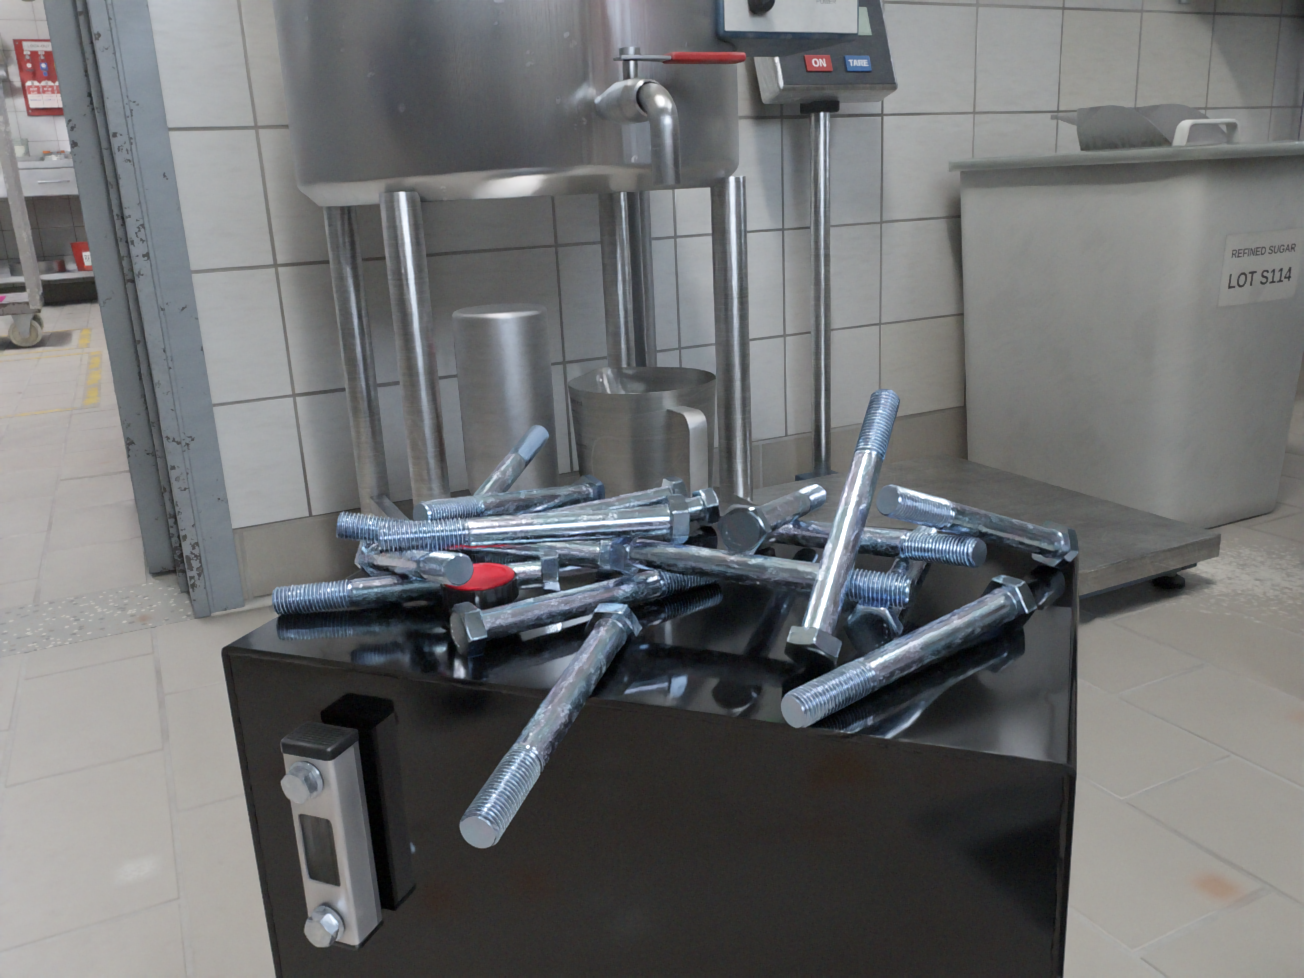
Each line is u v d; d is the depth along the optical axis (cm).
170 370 138.3
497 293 155.9
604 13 93.9
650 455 98.5
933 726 40.5
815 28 107.7
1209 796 94.5
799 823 42.3
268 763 52.4
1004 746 38.9
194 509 143.4
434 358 101.9
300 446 148.3
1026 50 189.0
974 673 44.6
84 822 99.1
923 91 181.2
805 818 42.1
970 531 50.2
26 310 448.3
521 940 49.4
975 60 184.7
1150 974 74.2
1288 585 139.5
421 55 93.0
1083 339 162.8
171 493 153.3
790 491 164.8
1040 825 38.7
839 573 46.2
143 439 158.8
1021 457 179.5
